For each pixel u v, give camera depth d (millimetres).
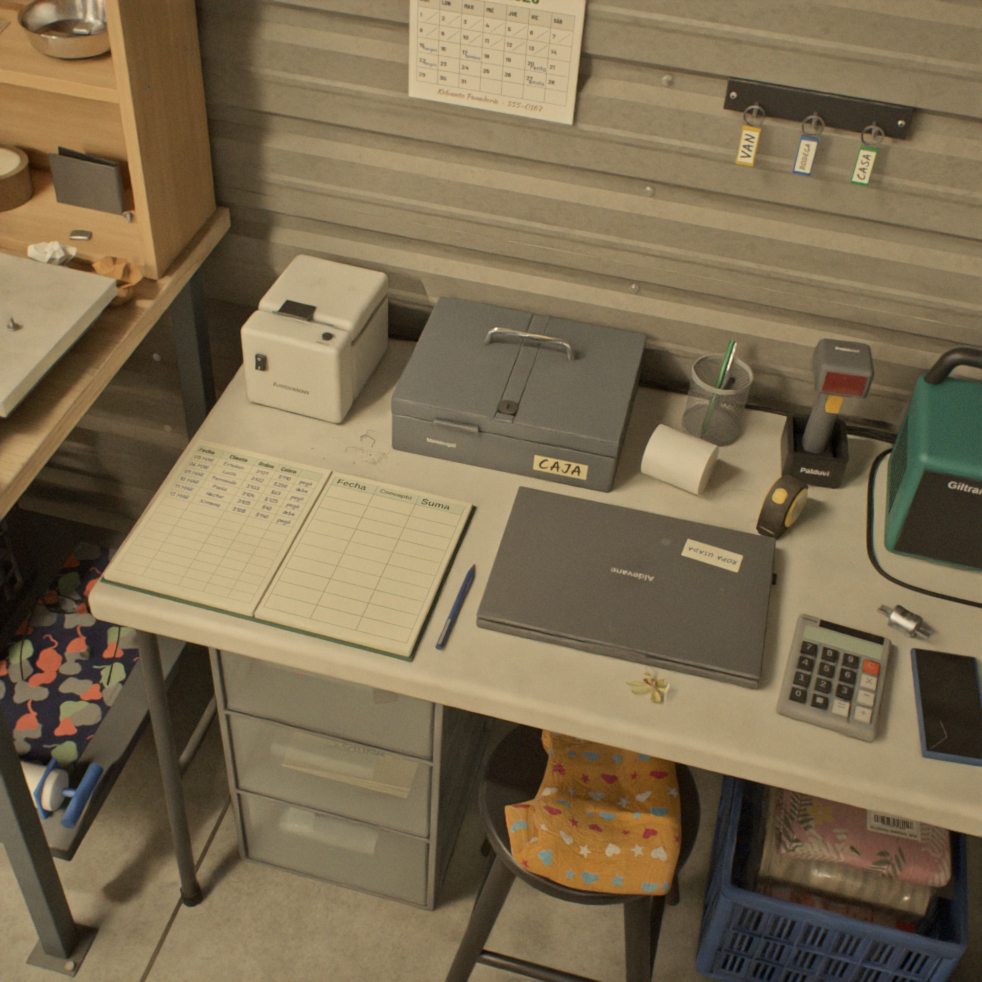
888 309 1689
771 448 1755
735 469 1720
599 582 1521
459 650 1468
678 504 1664
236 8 1663
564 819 1584
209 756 2226
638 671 1460
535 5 1529
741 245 1682
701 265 1716
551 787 1646
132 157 1566
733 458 1736
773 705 1435
